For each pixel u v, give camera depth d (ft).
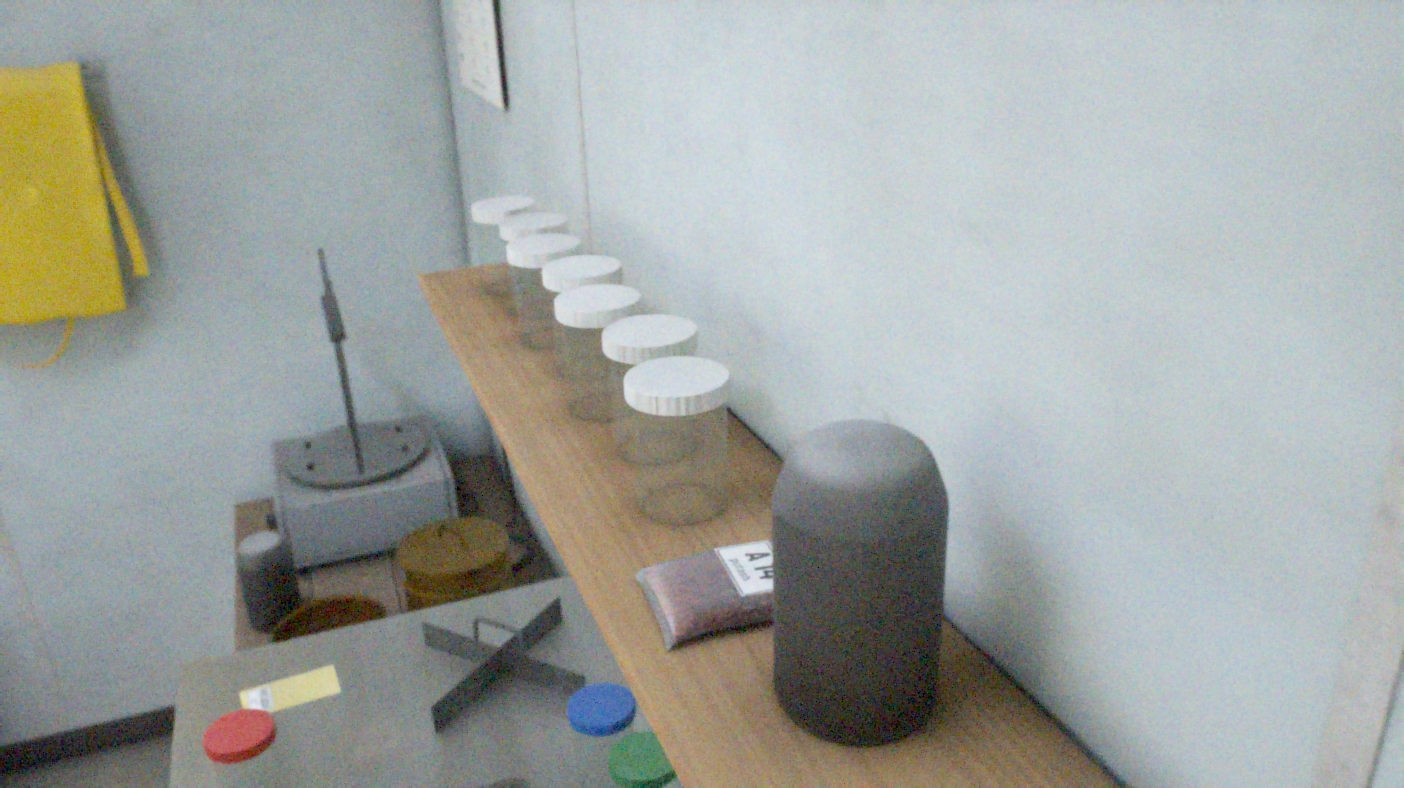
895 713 2.100
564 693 5.177
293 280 8.148
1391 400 1.374
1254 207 1.523
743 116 3.131
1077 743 2.139
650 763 4.183
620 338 3.170
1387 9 1.285
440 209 8.359
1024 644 2.256
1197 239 1.632
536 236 4.259
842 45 2.529
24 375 7.697
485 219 4.697
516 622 5.735
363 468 7.518
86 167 6.991
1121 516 1.903
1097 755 2.085
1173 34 1.603
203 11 7.309
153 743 8.957
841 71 2.555
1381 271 1.356
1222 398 1.640
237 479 8.523
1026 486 2.154
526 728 4.966
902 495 1.947
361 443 7.986
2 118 6.696
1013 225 2.048
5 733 8.554
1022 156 1.986
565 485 3.171
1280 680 1.625
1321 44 1.377
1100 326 1.870
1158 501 1.809
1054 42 1.850
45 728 8.659
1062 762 2.061
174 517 8.447
